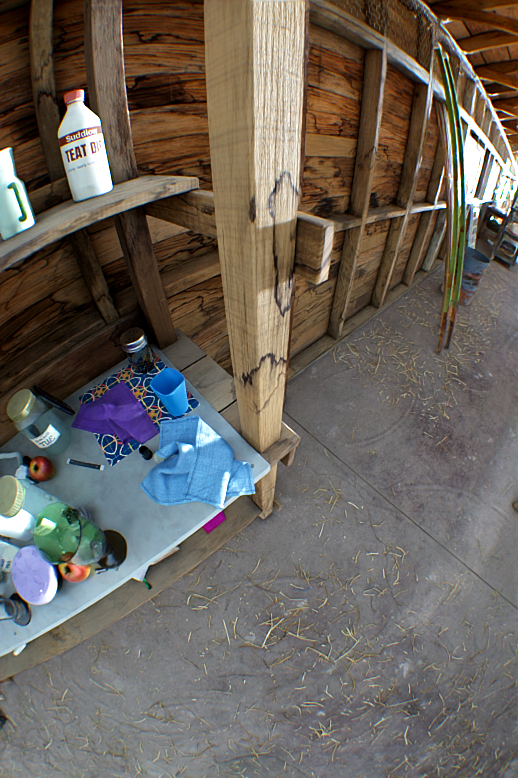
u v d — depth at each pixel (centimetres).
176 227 69.4
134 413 59.7
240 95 12.4
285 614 87.2
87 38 12.5
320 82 56.8
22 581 29.0
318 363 172.2
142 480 51.2
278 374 40.3
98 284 56.1
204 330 104.4
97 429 58.0
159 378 56.4
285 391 144.6
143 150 47.4
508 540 94.9
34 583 29.4
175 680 65.0
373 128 78.2
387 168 113.8
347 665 70.4
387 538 105.9
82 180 28.9
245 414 48.6
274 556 103.4
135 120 40.0
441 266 280.2
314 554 103.6
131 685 59.7
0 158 16.6
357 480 124.7
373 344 184.2
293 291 96.7
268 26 7.5
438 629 74.6
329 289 151.7
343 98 66.8
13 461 50.8
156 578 79.8
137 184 34.2
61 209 31.0
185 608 87.4
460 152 95.0
